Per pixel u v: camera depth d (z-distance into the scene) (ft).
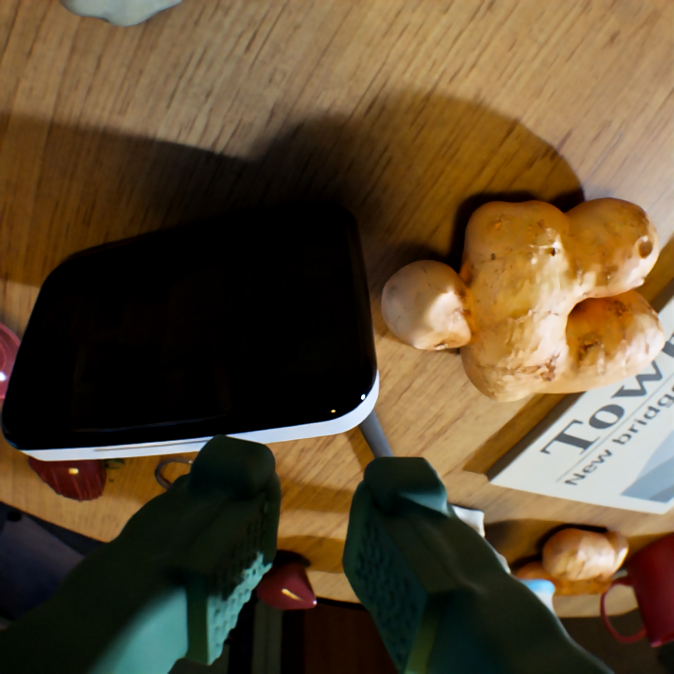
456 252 0.600
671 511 1.145
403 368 0.718
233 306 0.465
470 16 0.427
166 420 0.399
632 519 1.133
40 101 0.441
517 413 0.800
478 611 0.210
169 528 0.245
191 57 0.437
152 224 0.551
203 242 0.529
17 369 0.455
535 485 0.905
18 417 0.421
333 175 0.531
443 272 0.514
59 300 0.515
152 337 0.457
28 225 0.534
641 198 0.559
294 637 5.819
